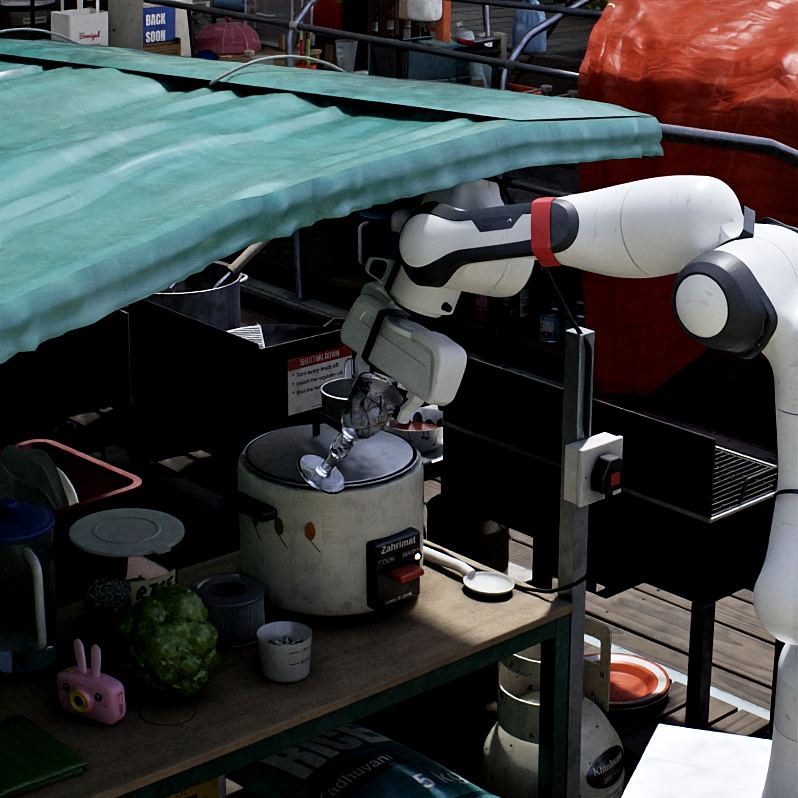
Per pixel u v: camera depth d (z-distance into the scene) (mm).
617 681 3298
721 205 2053
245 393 3304
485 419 3179
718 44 4741
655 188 2081
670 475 2919
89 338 3635
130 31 4524
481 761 3269
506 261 2248
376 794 2642
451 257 2173
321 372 3381
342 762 2705
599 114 2456
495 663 3367
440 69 5823
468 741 3342
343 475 2524
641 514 2973
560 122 2374
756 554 2996
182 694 2286
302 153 2326
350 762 2706
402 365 2340
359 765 2701
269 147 2361
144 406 3536
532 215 2117
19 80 2912
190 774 2175
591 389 2629
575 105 2460
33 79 2924
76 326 1850
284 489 2499
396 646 2505
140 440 3584
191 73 2795
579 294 5594
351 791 2645
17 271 1928
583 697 2929
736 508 2931
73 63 3199
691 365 5520
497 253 2142
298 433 2654
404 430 3278
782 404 2001
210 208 1996
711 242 2049
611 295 4901
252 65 2874
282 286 6113
